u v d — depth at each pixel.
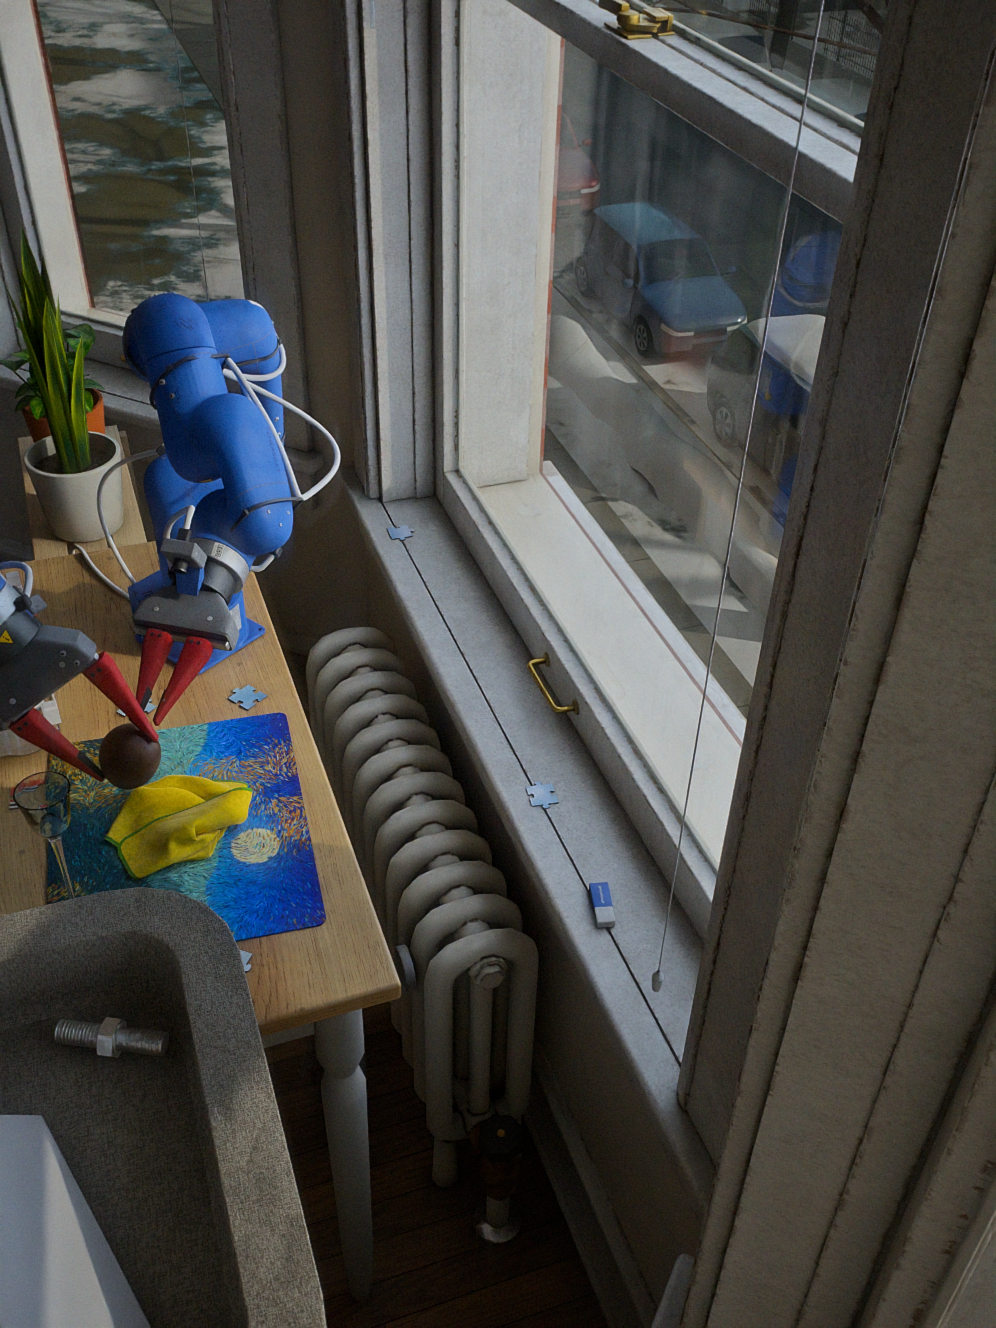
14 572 1.740
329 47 1.911
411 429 2.162
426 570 2.074
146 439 2.523
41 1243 0.540
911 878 0.639
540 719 1.796
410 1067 2.103
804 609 0.899
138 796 1.501
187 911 0.658
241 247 2.160
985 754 0.579
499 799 1.678
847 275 0.770
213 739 1.612
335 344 2.215
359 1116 1.519
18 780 1.550
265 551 1.376
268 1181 0.546
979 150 0.455
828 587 0.863
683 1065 1.306
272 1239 0.526
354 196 1.910
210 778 1.558
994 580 0.529
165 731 1.622
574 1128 1.812
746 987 1.119
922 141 0.689
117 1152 0.603
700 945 1.493
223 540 1.364
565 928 1.510
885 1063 0.725
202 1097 0.622
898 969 0.679
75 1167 0.597
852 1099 0.756
